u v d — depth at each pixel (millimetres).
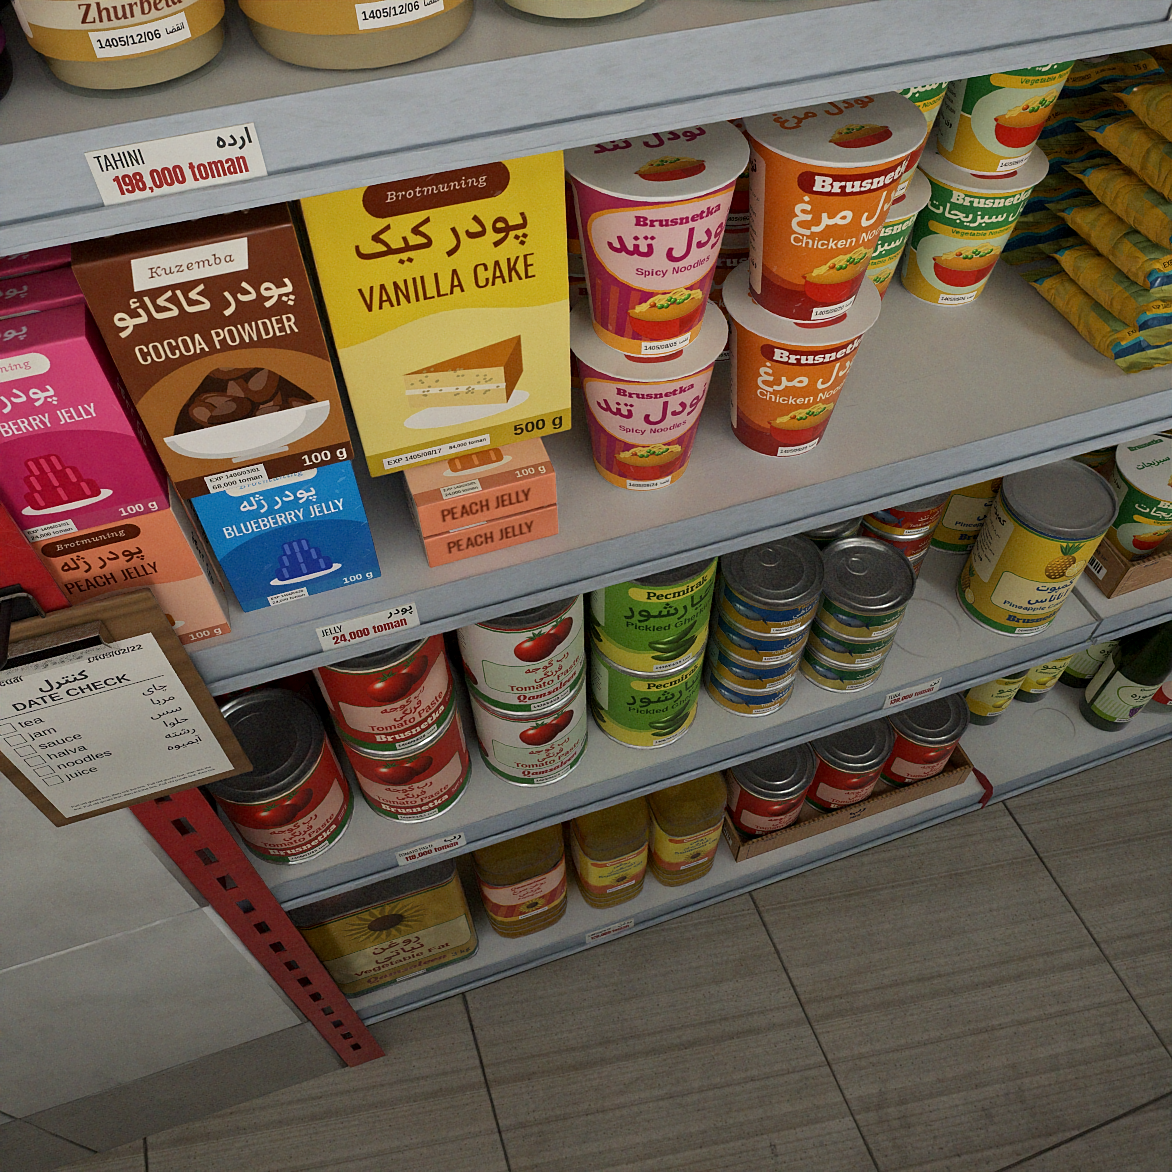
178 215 364
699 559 640
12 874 647
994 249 710
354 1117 1155
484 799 846
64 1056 893
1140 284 654
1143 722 1296
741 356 596
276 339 437
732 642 822
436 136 381
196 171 358
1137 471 919
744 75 404
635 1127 1145
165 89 359
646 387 548
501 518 583
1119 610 961
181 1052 979
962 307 754
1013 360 712
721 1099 1163
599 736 884
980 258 713
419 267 473
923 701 937
